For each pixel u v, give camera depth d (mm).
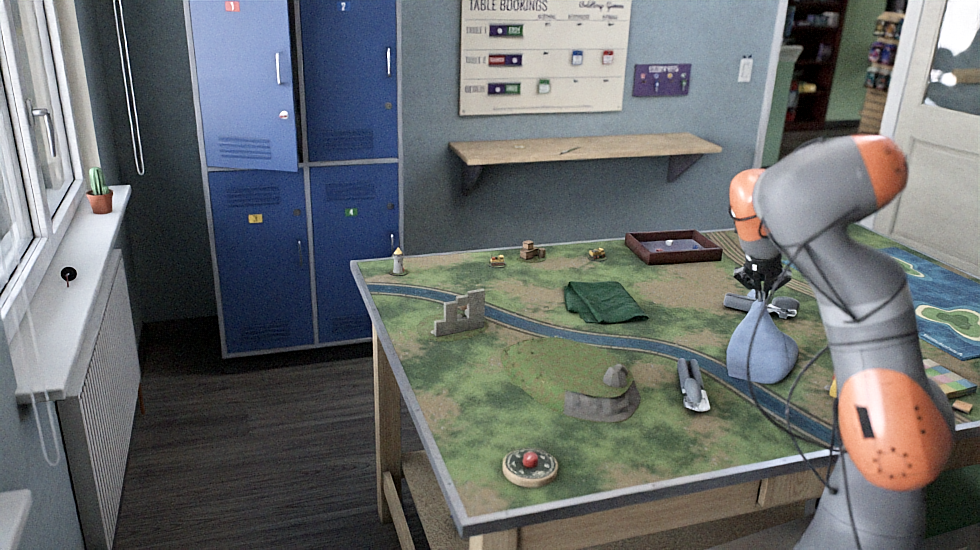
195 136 3486
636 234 2583
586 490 1412
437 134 3828
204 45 2933
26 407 1717
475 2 3629
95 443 2129
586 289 2186
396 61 3197
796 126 8716
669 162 4280
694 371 1761
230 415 3204
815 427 1626
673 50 4055
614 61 3952
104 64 3271
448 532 2279
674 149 3876
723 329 2036
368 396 3373
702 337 1989
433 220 3988
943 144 4431
